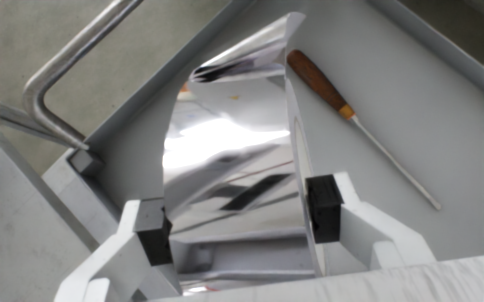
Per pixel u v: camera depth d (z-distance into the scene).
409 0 1.328
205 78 0.160
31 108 0.437
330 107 0.502
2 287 0.625
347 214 0.112
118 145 0.527
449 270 0.081
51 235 0.633
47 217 0.641
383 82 0.500
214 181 0.118
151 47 1.410
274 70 0.150
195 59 0.539
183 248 0.118
